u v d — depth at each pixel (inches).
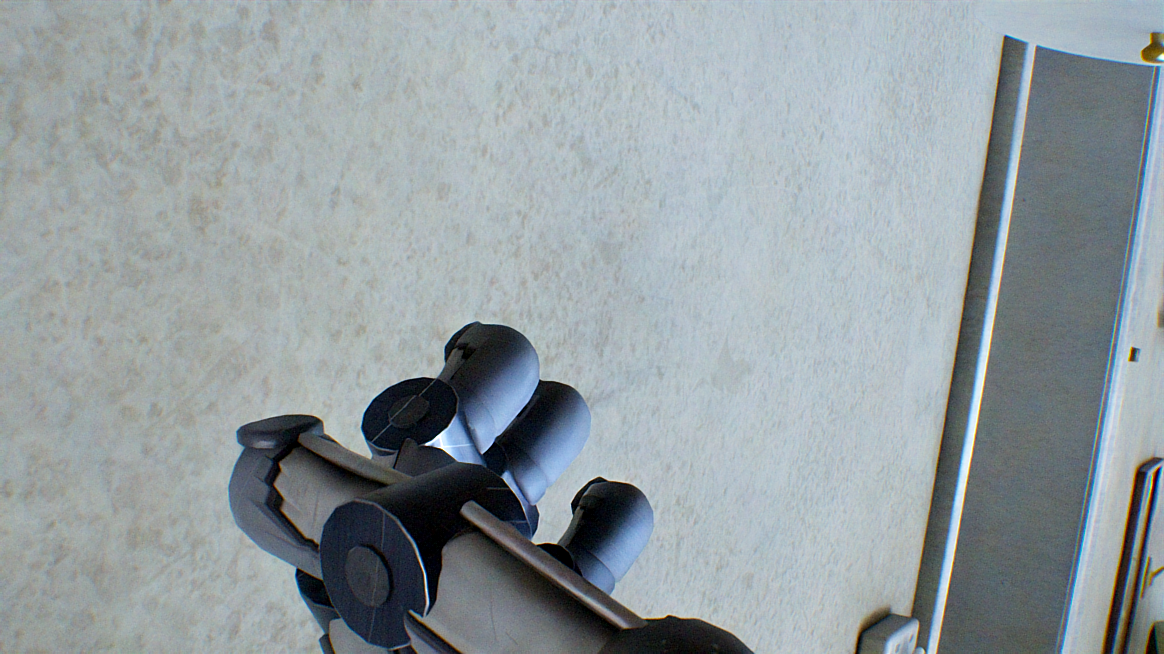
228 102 12.78
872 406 33.81
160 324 12.49
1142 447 104.02
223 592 13.84
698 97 21.95
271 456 5.92
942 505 41.16
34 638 11.70
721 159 23.16
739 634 27.93
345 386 15.11
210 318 13.06
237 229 13.19
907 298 35.08
